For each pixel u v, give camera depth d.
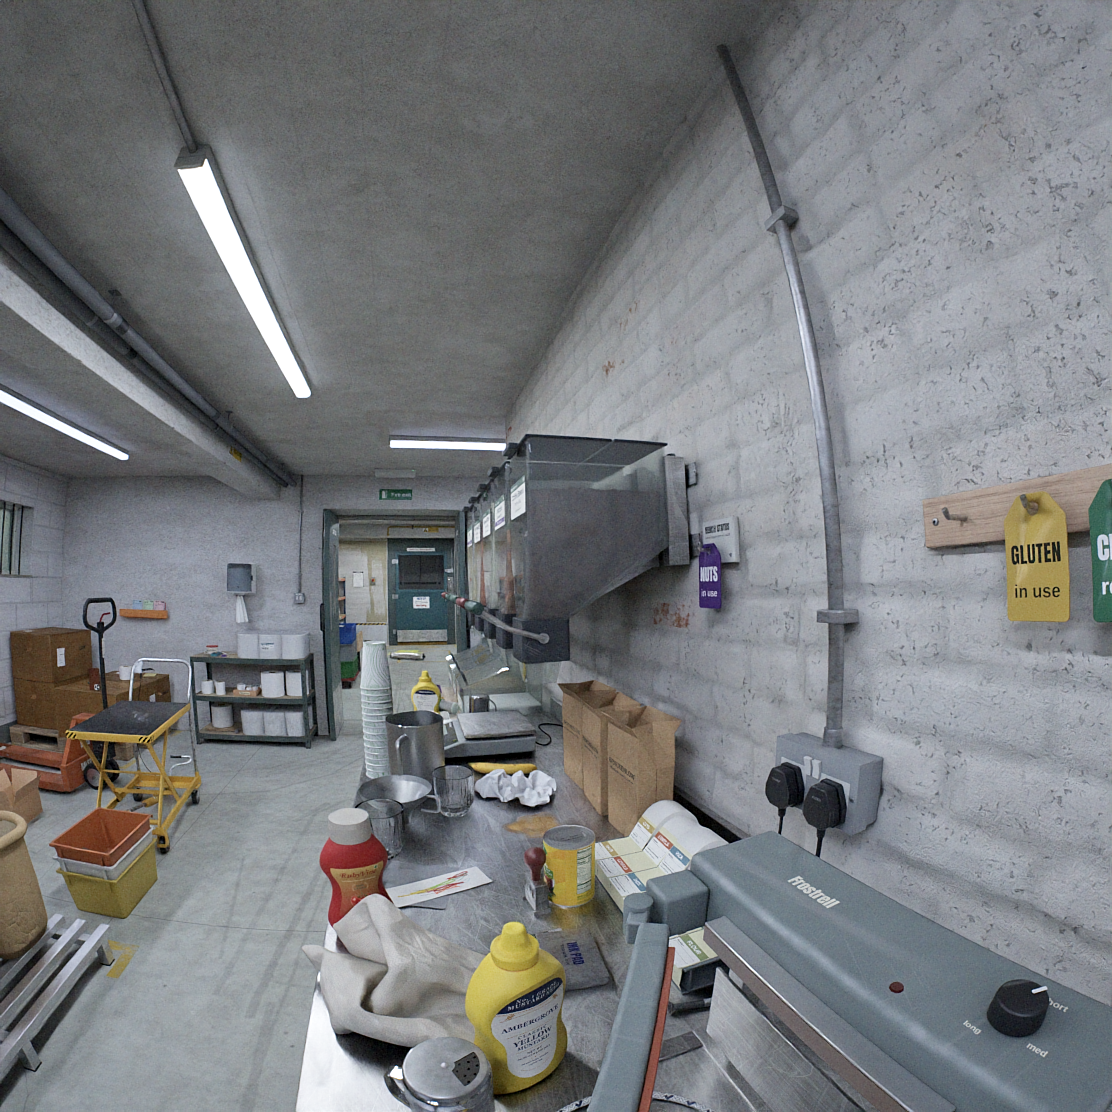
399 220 1.157
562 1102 0.271
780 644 0.666
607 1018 0.381
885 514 0.490
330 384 2.245
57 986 0.672
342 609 10.155
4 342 0.967
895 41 0.341
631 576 0.928
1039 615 0.283
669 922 0.317
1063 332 0.267
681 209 0.892
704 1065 0.299
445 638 10.611
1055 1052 0.078
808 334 0.563
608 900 0.615
